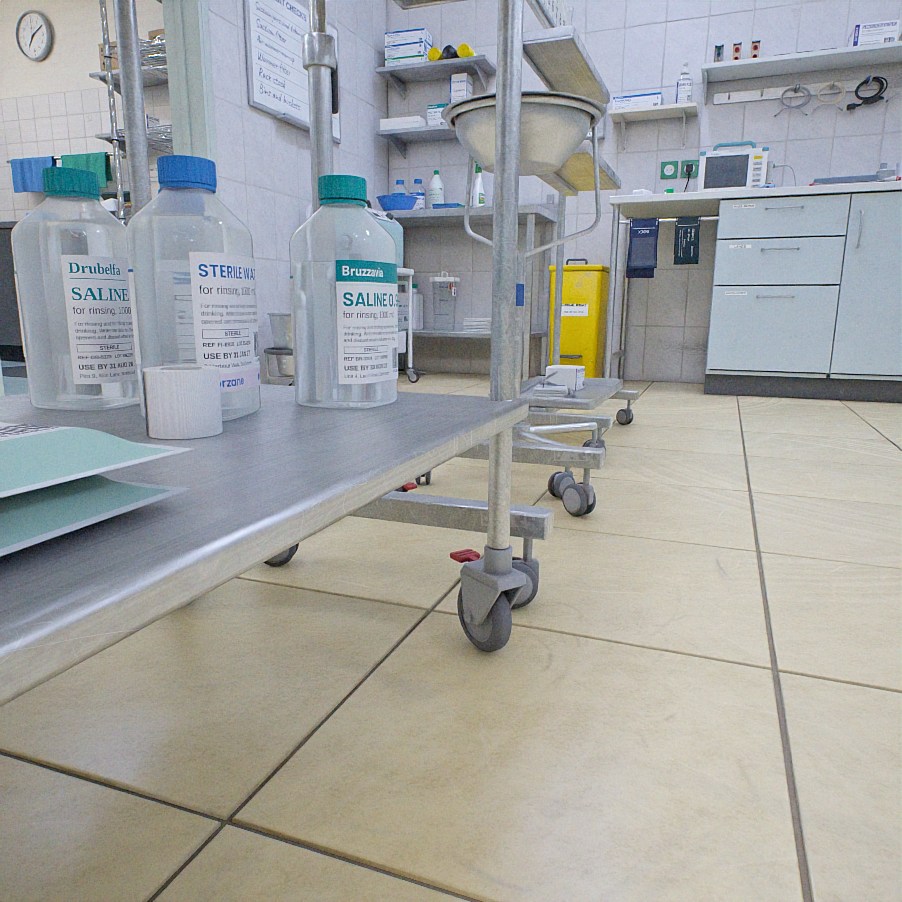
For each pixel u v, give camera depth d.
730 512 1.405
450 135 3.974
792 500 1.498
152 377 0.512
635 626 0.899
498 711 0.708
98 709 0.708
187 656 0.814
